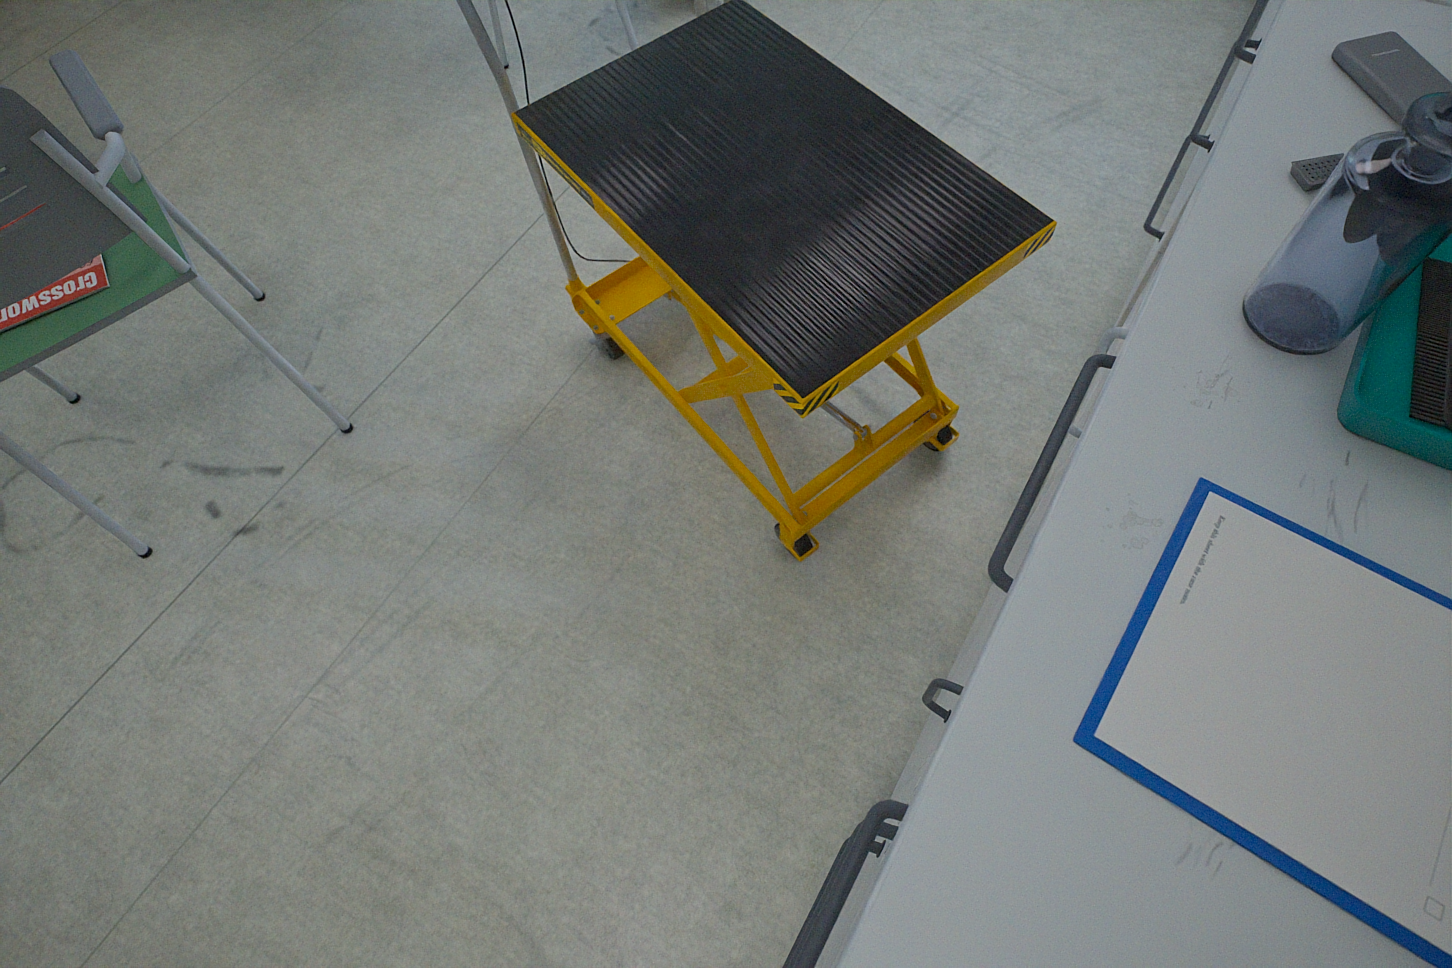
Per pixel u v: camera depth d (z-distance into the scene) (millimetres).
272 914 1292
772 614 1494
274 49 2417
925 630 1466
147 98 2331
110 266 1389
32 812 1385
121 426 1771
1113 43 2247
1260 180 740
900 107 2159
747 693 1426
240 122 2258
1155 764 499
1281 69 813
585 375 1779
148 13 2540
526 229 2004
